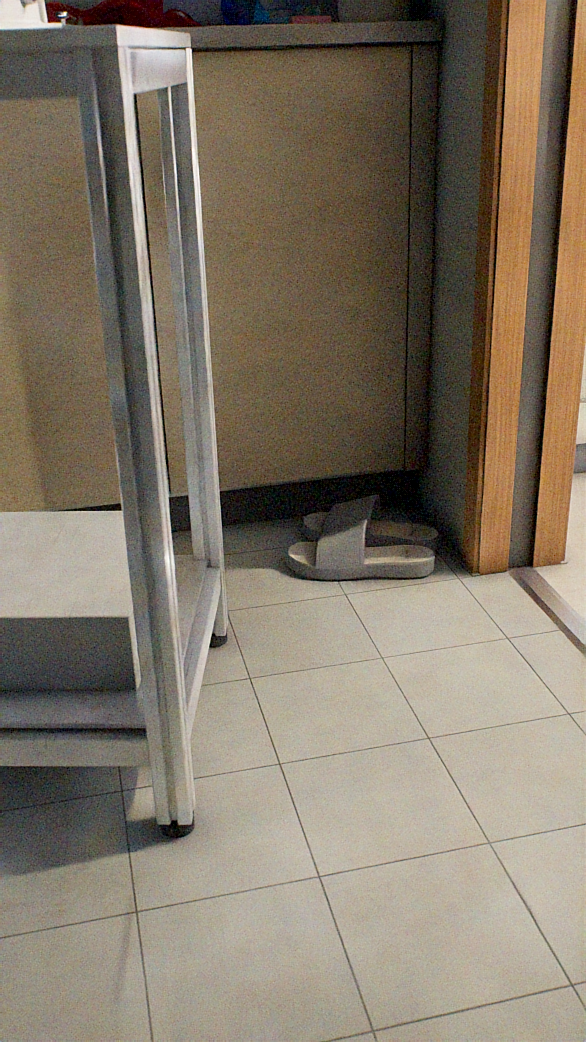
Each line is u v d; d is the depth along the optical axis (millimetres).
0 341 1634
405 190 1683
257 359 1745
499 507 1672
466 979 976
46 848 1155
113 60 814
